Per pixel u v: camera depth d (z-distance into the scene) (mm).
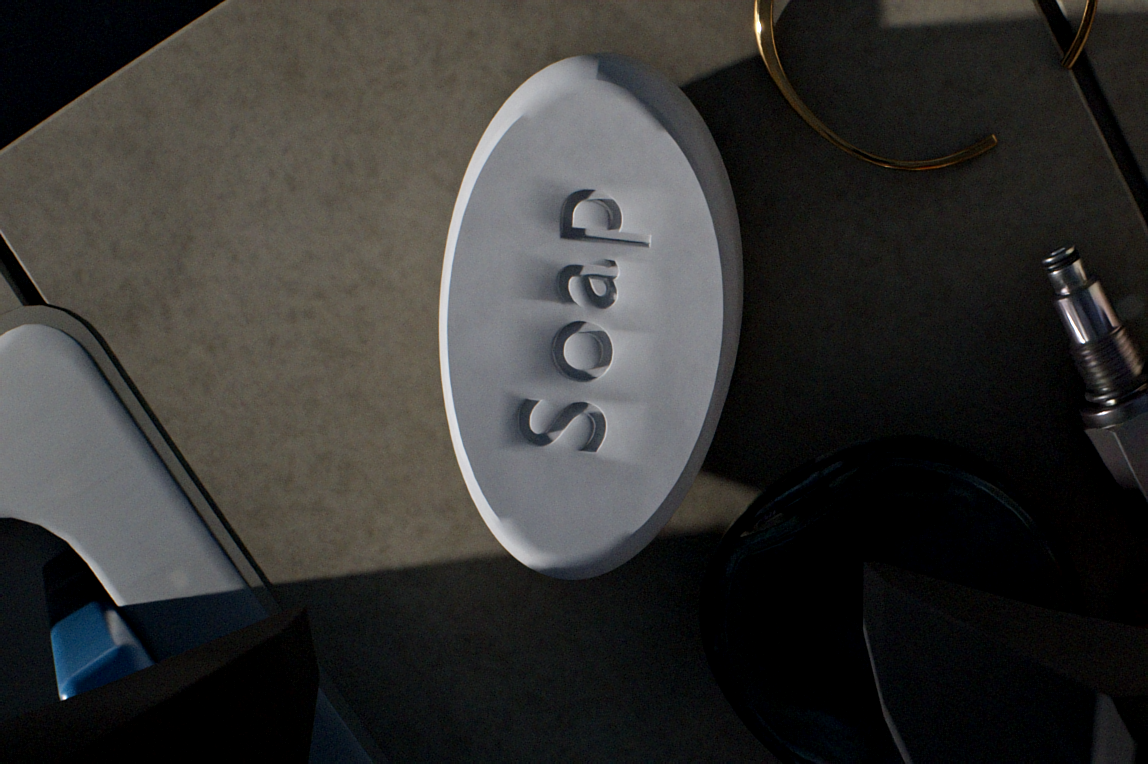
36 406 304
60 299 298
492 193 268
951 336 308
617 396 283
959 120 293
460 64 287
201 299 300
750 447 314
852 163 295
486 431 282
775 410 312
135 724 134
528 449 283
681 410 284
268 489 313
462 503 316
